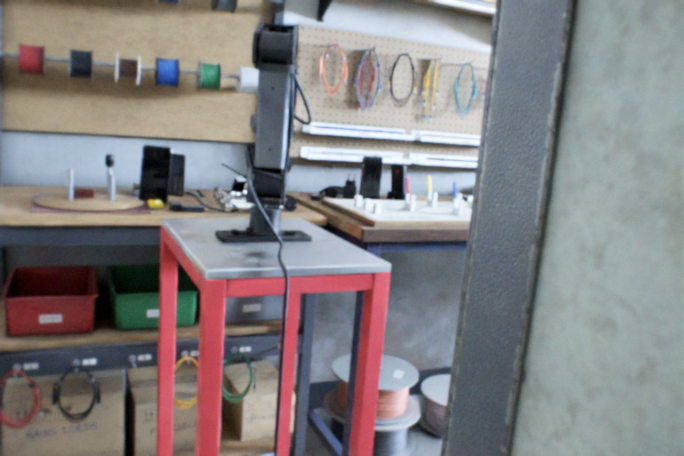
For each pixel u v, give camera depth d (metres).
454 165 2.237
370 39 2.076
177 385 1.734
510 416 0.170
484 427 0.181
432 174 2.303
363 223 1.559
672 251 0.127
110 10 1.717
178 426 1.664
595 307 0.146
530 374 0.167
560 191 0.157
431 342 2.461
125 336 1.496
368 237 1.494
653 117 0.131
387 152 2.188
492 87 0.178
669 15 0.127
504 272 0.173
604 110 0.144
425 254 2.362
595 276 0.146
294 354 1.546
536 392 0.165
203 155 1.932
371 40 2.078
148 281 1.809
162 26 1.784
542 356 0.163
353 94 2.090
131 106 1.793
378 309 1.115
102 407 1.573
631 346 0.137
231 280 0.983
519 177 0.167
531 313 0.165
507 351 0.171
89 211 1.394
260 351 1.624
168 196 1.735
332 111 2.071
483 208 0.182
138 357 1.489
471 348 0.187
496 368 0.176
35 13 1.640
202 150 1.928
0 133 1.648
